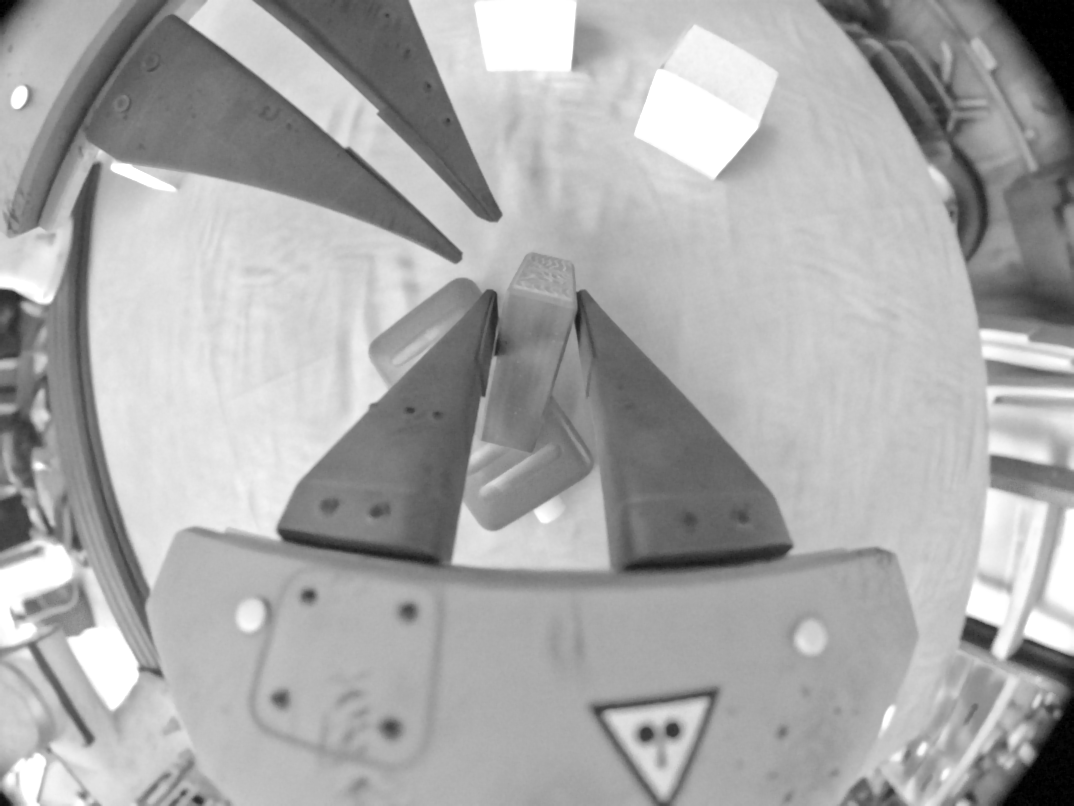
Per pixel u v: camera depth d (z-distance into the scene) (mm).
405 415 85
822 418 234
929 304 210
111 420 310
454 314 223
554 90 239
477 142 248
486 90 244
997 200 374
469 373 99
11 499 1258
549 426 222
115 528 303
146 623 291
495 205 105
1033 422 249
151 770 172
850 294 224
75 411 277
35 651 123
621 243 243
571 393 254
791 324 233
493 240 252
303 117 63
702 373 243
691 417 80
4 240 151
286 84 261
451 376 96
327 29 50
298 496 67
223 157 58
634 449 74
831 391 232
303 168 71
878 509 230
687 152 221
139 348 296
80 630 1466
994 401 351
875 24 435
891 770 508
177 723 253
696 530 57
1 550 1014
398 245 259
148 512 309
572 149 242
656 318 244
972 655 254
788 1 193
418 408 87
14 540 1172
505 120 245
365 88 68
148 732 207
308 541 65
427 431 80
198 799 1841
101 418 313
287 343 273
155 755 192
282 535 65
